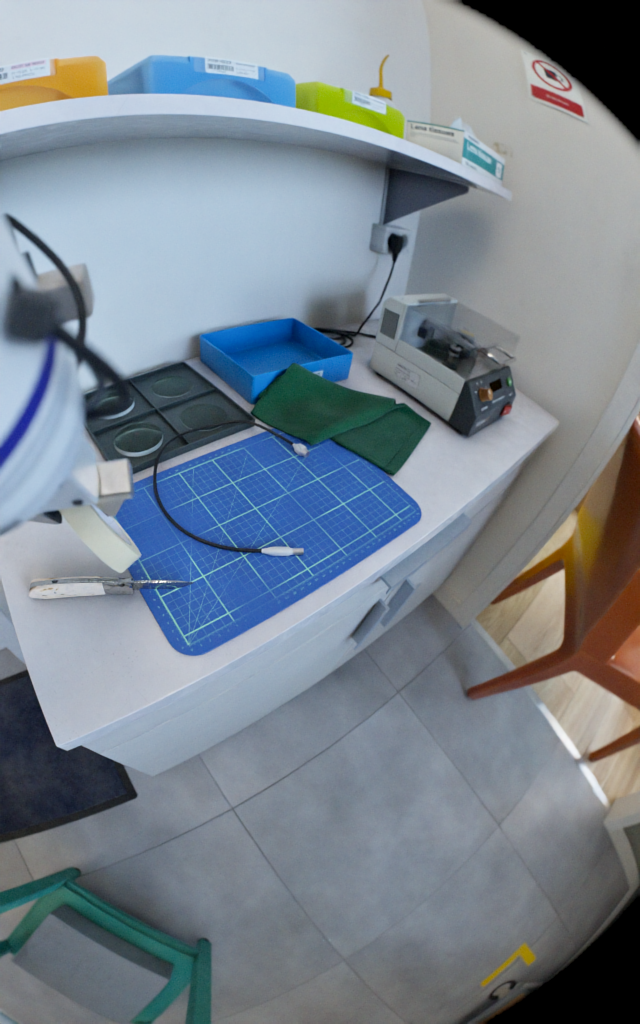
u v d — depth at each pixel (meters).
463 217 0.604
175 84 0.198
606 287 0.387
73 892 0.603
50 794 0.876
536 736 0.854
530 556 0.826
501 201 0.493
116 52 0.264
